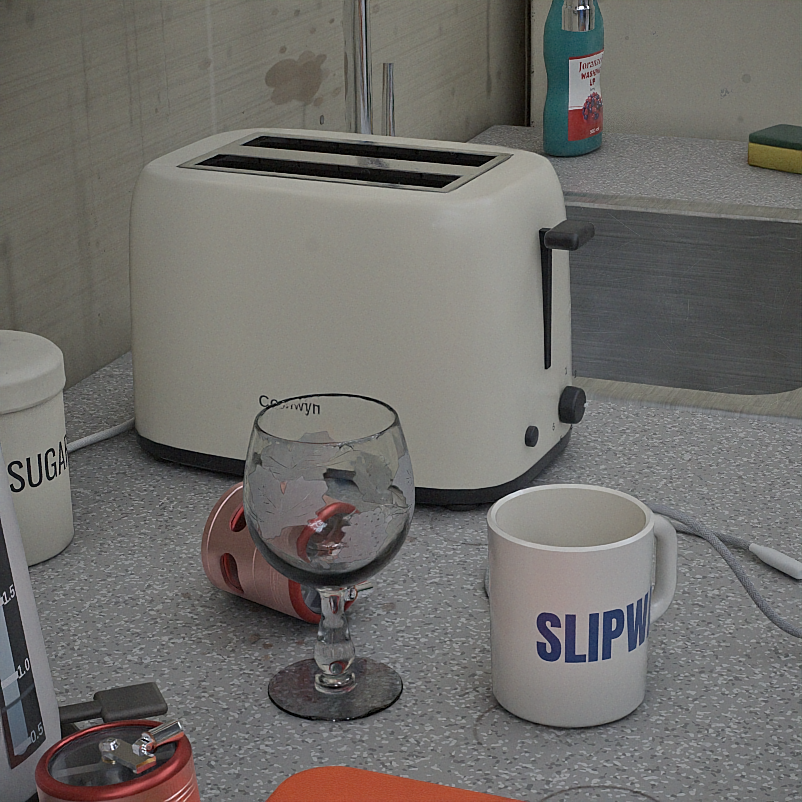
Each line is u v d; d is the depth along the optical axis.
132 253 1.250
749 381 1.857
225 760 0.936
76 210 1.413
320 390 1.204
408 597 1.095
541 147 2.100
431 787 0.901
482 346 1.167
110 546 1.166
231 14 1.600
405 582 1.113
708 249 1.839
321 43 1.767
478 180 1.190
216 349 1.227
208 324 1.224
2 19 1.301
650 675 1.006
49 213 1.381
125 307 1.494
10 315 1.349
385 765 0.929
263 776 0.922
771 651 1.028
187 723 0.969
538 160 1.236
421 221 1.148
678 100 2.157
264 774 0.923
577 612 0.931
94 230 1.440
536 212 1.196
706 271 1.845
